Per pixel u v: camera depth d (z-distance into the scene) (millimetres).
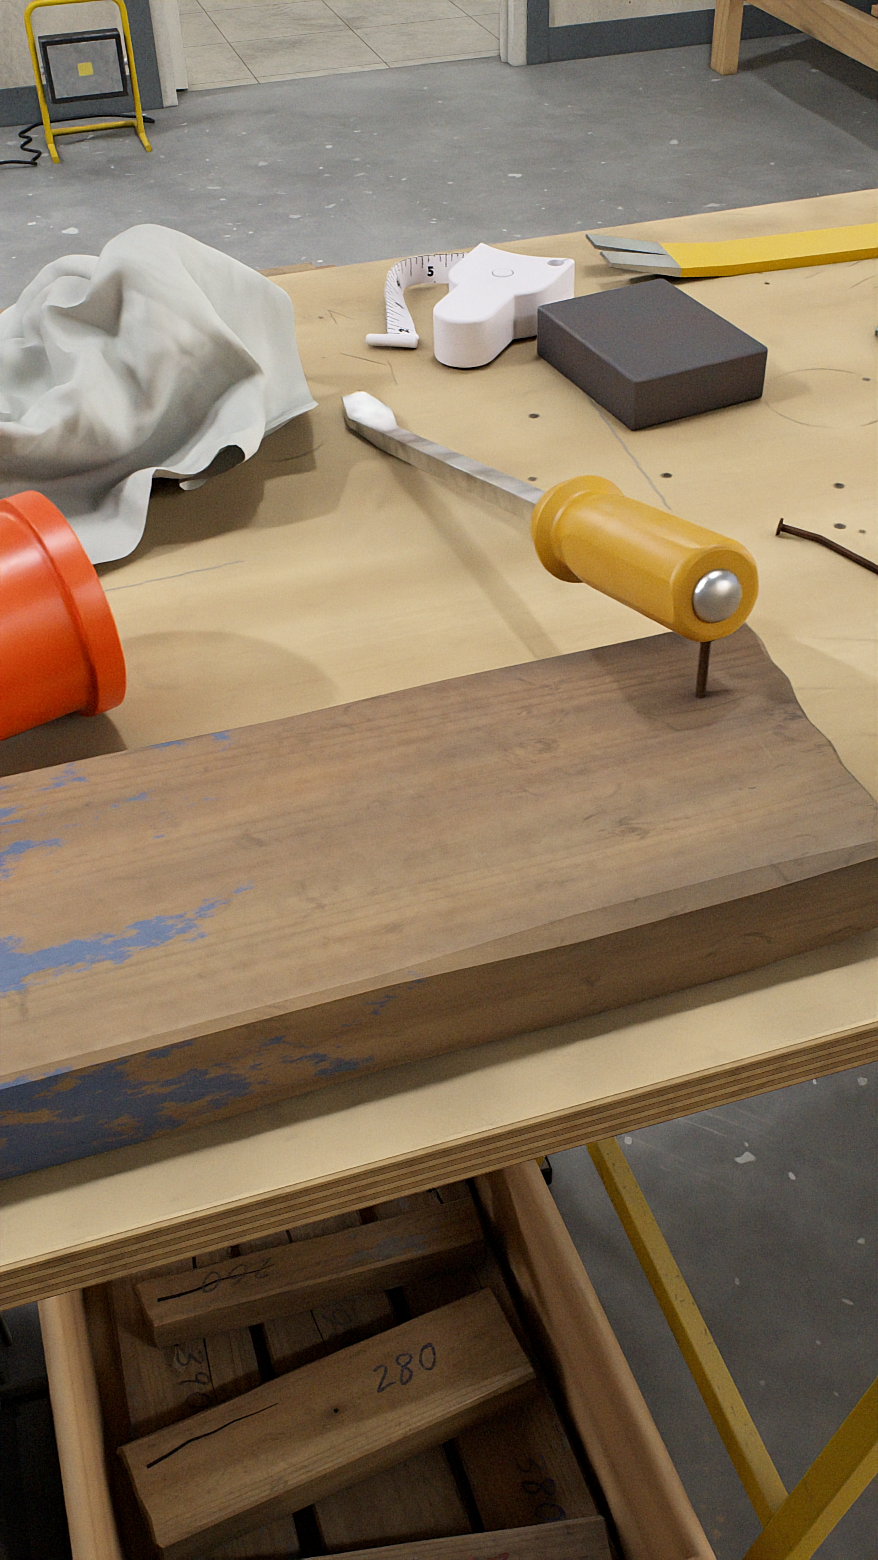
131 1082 362
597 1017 407
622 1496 960
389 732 443
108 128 3371
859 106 3377
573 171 3098
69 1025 360
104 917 388
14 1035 358
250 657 538
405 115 3403
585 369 680
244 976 371
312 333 745
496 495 543
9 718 468
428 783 425
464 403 684
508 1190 1084
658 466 636
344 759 434
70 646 466
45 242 2867
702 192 2988
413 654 537
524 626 549
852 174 3046
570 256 813
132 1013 363
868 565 570
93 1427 1002
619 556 444
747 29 3790
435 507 615
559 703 452
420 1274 1118
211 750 439
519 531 599
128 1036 357
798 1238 1202
